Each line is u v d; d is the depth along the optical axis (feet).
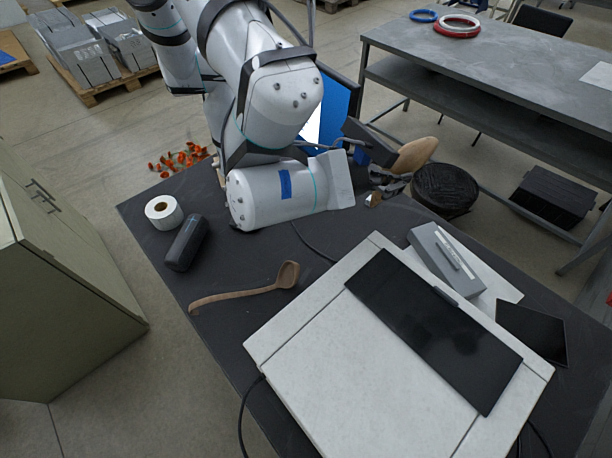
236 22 1.148
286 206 1.448
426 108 9.210
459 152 7.944
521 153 7.864
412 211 3.223
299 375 1.514
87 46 8.860
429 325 1.891
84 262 4.172
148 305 5.559
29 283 3.248
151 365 4.929
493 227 6.449
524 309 2.527
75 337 4.183
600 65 5.024
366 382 1.488
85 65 9.256
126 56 9.647
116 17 11.156
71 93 10.237
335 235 3.056
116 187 7.446
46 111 9.596
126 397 4.656
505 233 6.348
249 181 1.355
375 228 3.098
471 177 6.070
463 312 1.689
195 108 9.504
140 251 6.284
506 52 5.393
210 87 2.649
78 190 7.413
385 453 1.317
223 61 1.179
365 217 3.188
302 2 14.940
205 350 5.052
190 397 4.636
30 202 3.808
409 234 2.928
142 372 4.868
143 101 9.824
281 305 2.620
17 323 3.440
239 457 4.178
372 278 2.097
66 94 10.204
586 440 2.769
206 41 1.201
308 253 2.934
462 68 5.078
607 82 4.698
